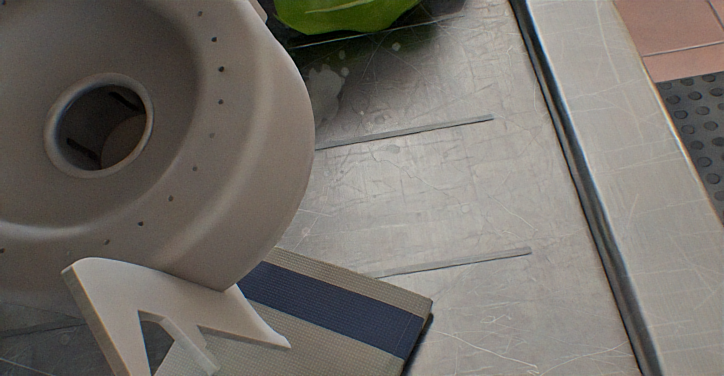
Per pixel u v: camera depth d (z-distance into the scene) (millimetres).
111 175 121
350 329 325
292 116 120
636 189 339
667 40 1569
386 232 368
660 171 343
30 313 374
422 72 431
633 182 341
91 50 127
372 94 427
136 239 106
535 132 391
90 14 125
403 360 317
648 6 1639
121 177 120
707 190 1330
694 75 1501
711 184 1336
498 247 353
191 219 105
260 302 341
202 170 107
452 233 362
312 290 341
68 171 122
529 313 330
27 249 109
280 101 114
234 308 125
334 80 438
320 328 328
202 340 100
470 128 400
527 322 328
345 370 314
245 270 125
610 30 402
